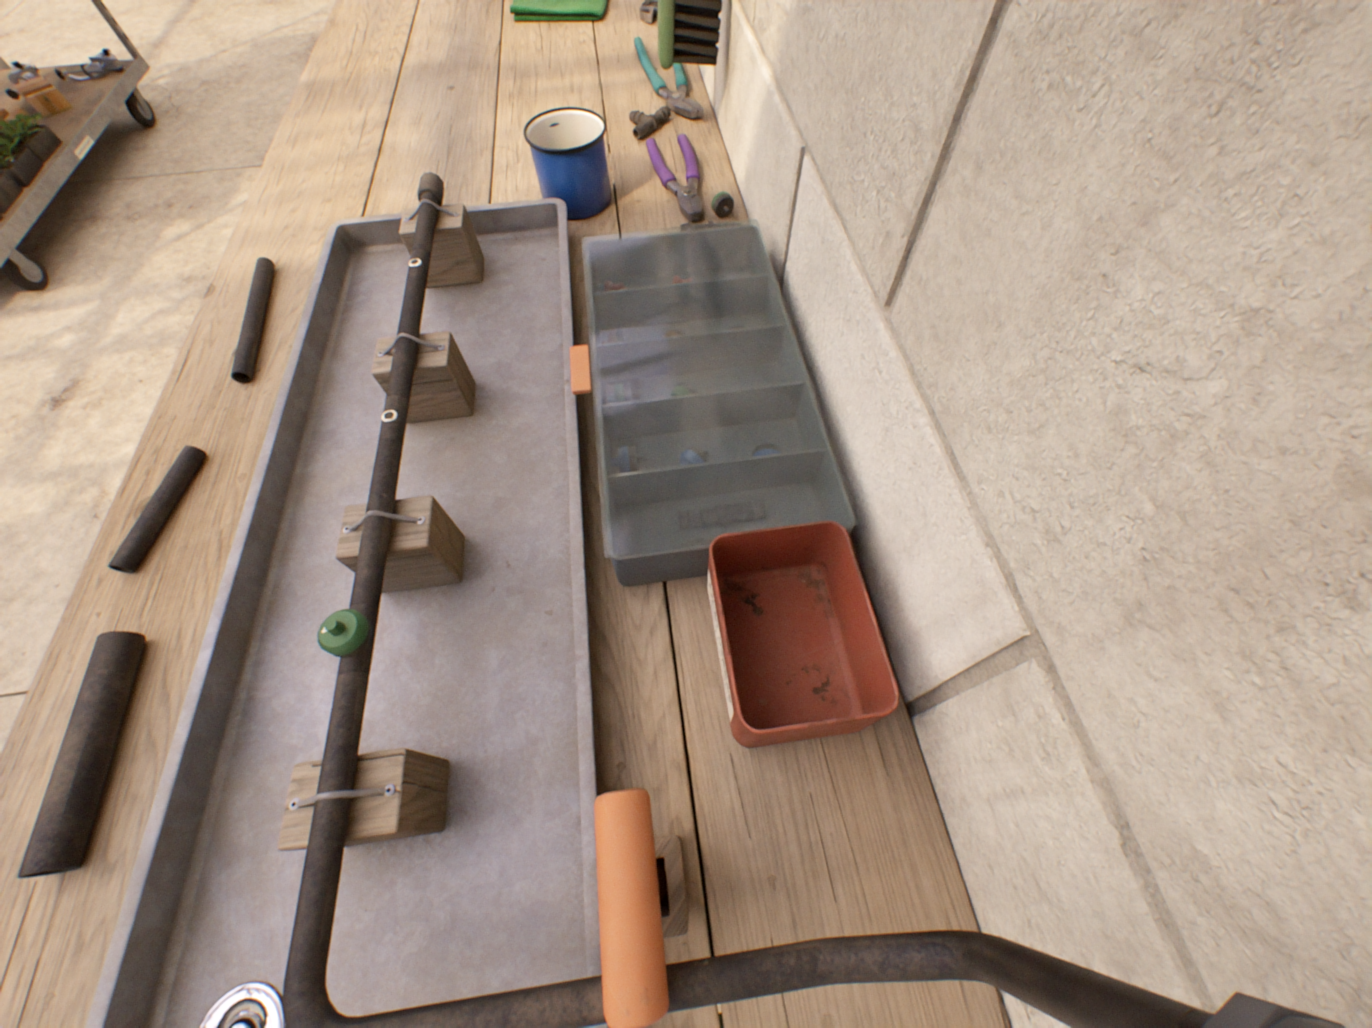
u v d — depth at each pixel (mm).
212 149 2353
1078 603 207
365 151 727
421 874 323
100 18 3073
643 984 213
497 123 756
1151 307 162
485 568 419
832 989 296
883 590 388
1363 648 123
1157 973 191
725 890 319
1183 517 161
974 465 261
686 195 640
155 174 2265
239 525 406
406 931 309
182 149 2358
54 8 3159
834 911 313
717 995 233
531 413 494
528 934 307
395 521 369
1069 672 216
